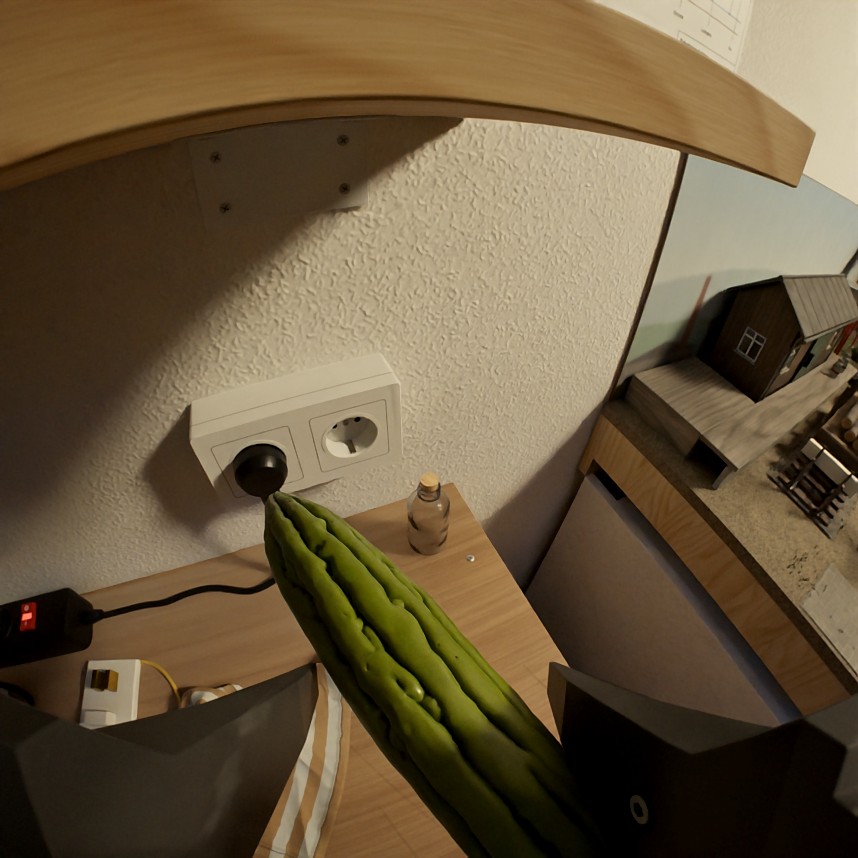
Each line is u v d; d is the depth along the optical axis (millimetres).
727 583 356
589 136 242
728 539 349
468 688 79
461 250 272
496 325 334
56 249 151
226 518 345
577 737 69
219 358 246
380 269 257
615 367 457
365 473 388
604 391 481
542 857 51
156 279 193
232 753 51
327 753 240
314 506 132
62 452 224
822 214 448
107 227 160
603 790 56
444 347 327
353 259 244
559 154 246
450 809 63
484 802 60
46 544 260
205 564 359
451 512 425
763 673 338
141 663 273
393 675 80
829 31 219
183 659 286
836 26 215
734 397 445
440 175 227
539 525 676
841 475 343
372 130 192
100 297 181
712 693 387
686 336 479
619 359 450
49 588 291
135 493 279
